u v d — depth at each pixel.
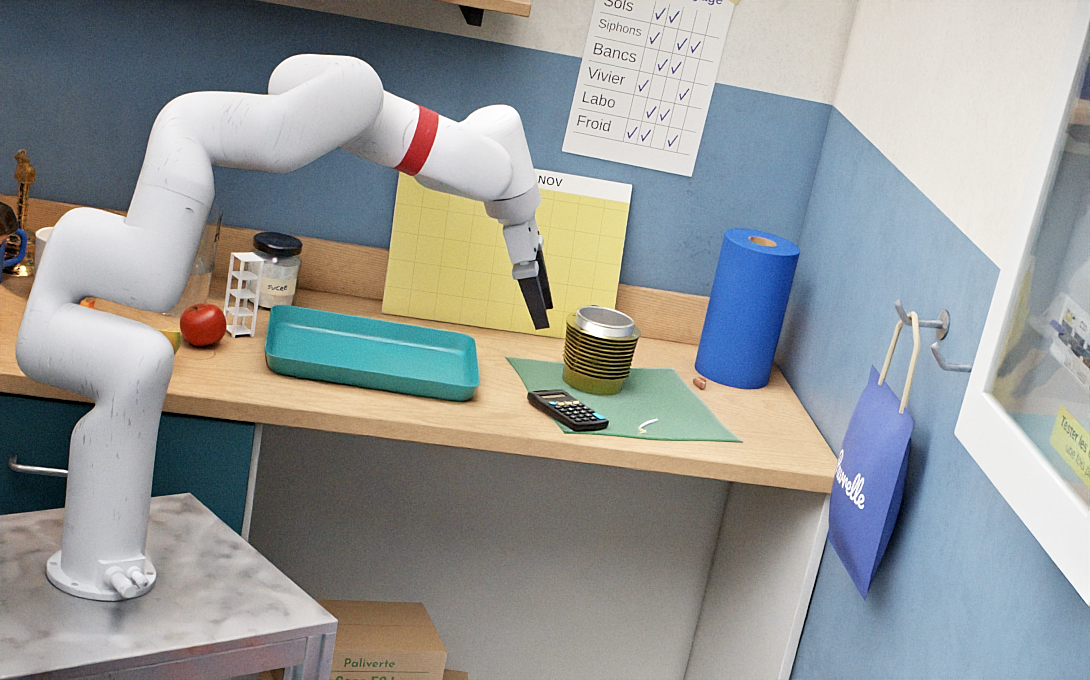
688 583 3.505
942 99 2.722
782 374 3.269
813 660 3.017
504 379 2.943
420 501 3.304
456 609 3.417
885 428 2.645
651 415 2.955
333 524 3.284
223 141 2.224
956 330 2.606
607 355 2.939
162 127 2.201
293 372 2.747
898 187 2.853
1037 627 2.304
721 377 3.147
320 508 3.265
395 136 2.412
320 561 3.310
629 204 3.146
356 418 2.695
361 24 2.920
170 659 2.232
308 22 2.899
